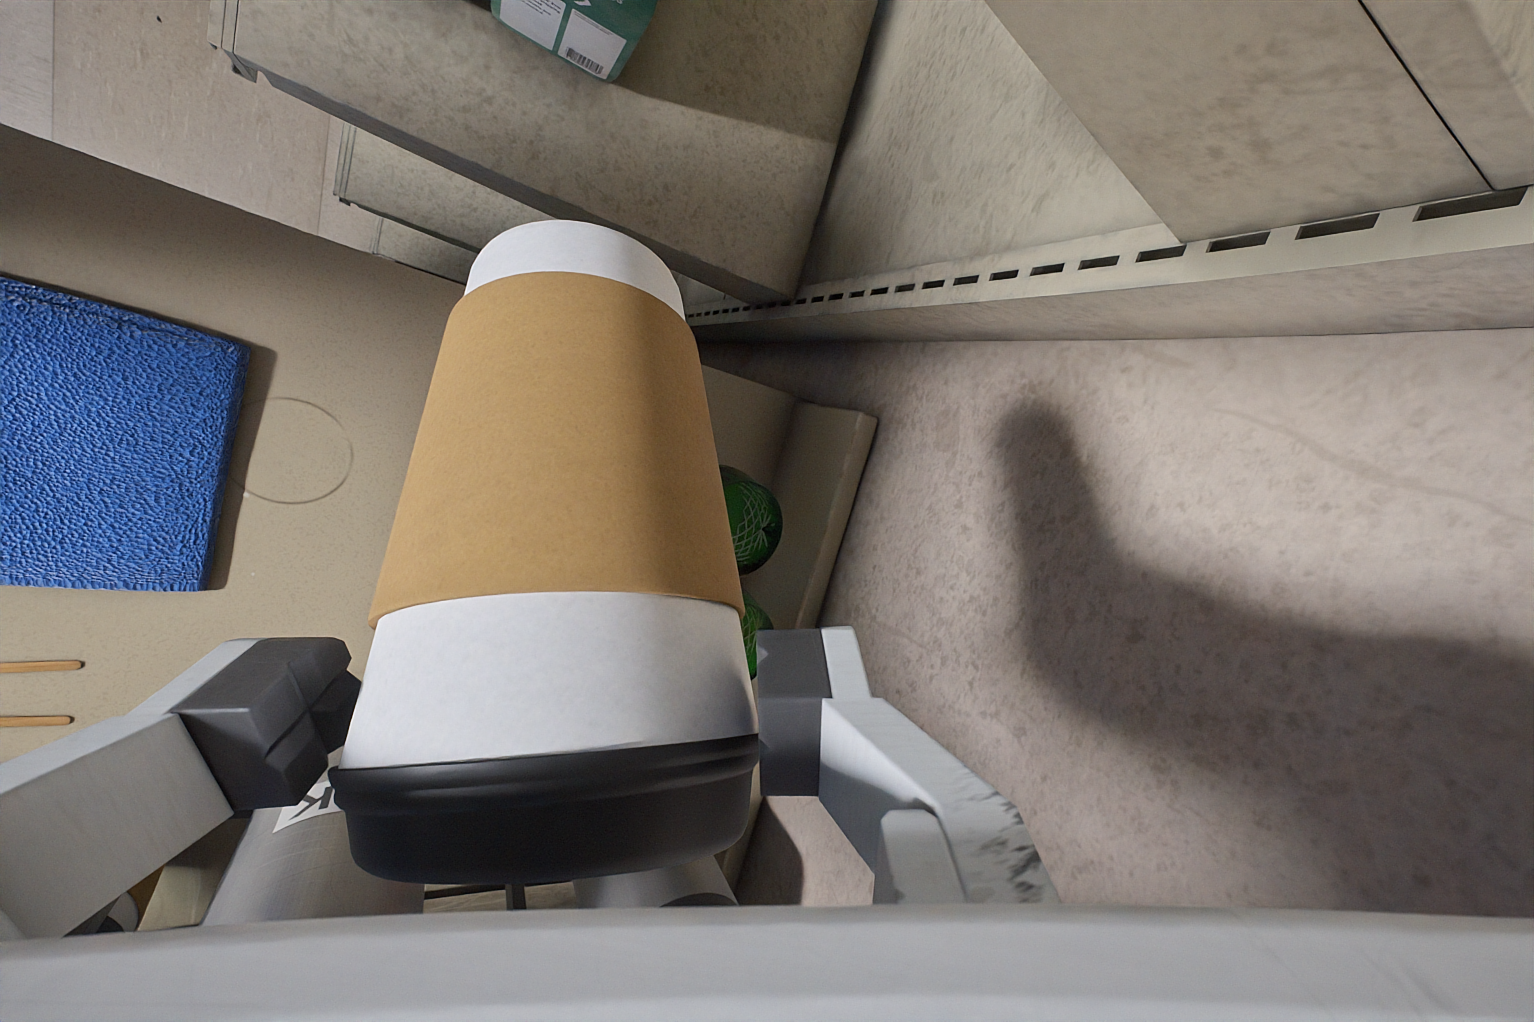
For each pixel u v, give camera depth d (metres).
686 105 0.415
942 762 0.064
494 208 0.661
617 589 0.081
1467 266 0.174
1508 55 0.128
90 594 0.365
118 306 0.341
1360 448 0.226
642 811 0.075
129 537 0.357
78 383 0.330
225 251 0.354
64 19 0.903
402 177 0.620
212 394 0.357
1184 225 0.216
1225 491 0.258
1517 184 0.160
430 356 0.410
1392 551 0.214
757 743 0.092
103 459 0.343
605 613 0.080
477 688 0.074
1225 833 0.238
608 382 0.095
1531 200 0.160
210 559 0.379
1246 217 0.202
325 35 0.329
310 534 0.404
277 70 0.325
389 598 0.083
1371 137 0.156
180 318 0.352
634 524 0.086
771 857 0.485
